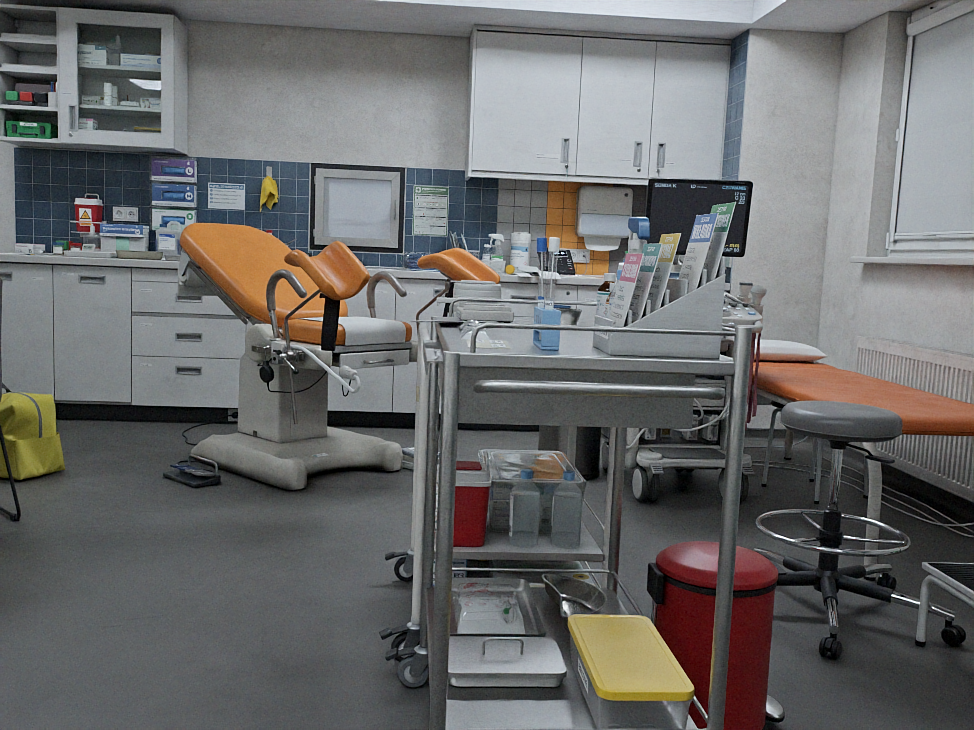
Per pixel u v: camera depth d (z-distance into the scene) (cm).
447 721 152.7
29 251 534.9
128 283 504.0
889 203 479.4
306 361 370.6
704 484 425.4
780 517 375.3
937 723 210.5
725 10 499.2
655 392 131.5
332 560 301.4
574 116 536.2
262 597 267.6
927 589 250.8
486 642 176.5
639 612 191.4
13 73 521.2
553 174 540.5
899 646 252.3
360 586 279.3
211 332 510.4
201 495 372.3
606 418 153.1
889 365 429.6
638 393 131.4
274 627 247.1
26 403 383.8
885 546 342.4
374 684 217.1
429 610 199.3
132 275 503.7
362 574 289.6
